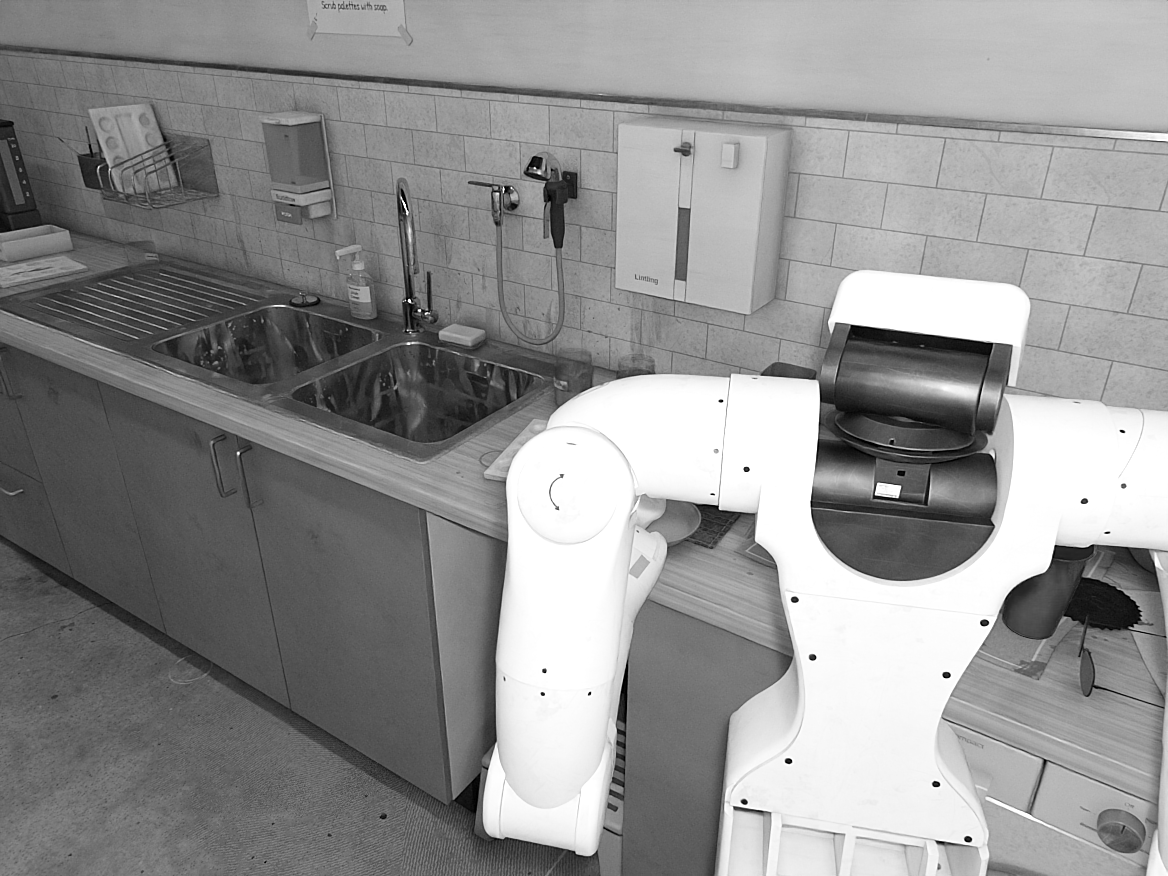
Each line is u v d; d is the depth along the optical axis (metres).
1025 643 1.137
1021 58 1.297
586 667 0.642
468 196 1.970
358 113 2.060
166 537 2.162
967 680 1.079
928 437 0.593
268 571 1.941
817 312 1.613
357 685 1.914
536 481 0.640
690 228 1.564
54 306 2.331
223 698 2.322
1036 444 0.579
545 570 0.637
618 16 1.618
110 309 2.311
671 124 1.558
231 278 2.522
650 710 1.411
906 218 1.463
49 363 2.150
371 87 2.007
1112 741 0.995
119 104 2.569
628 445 0.629
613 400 0.641
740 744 0.737
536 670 0.639
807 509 0.614
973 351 0.608
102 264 2.652
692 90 1.593
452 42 1.845
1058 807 1.094
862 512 0.617
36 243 2.706
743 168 1.467
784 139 1.491
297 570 1.869
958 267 1.447
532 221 1.897
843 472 0.626
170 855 1.910
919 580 0.624
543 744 0.653
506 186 1.894
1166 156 1.240
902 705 0.653
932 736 0.656
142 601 2.396
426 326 2.182
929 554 0.617
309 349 2.322
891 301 0.621
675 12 1.556
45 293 2.419
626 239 1.647
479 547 1.739
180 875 1.868
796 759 0.687
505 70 1.799
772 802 0.705
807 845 0.757
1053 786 1.087
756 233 1.499
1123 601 1.212
